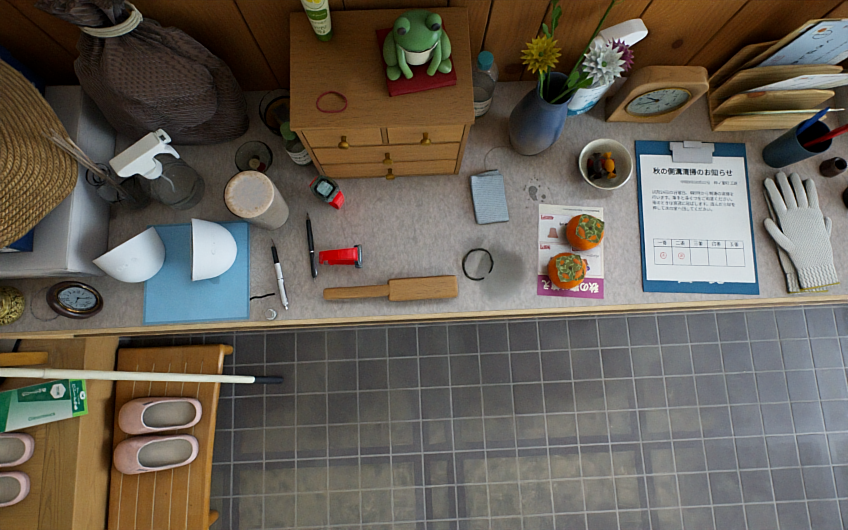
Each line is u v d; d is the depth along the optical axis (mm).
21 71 778
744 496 1672
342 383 1722
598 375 1737
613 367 1742
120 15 628
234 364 1731
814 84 822
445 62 681
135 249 795
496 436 1697
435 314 876
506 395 1721
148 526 1512
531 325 1765
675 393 1729
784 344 1763
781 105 916
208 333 1747
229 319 868
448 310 878
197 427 1565
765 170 931
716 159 929
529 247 900
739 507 1666
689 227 906
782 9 778
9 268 776
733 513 1662
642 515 1658
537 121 794
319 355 1738
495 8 745
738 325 1773
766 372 1746
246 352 1737
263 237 898
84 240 827
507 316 1477
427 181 920
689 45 866
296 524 1642
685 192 917
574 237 859
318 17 658
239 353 1736
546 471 1679
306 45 708
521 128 831
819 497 1674
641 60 907
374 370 1731
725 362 1750
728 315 1779
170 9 714
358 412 1707
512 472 1677
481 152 931
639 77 810
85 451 1449
